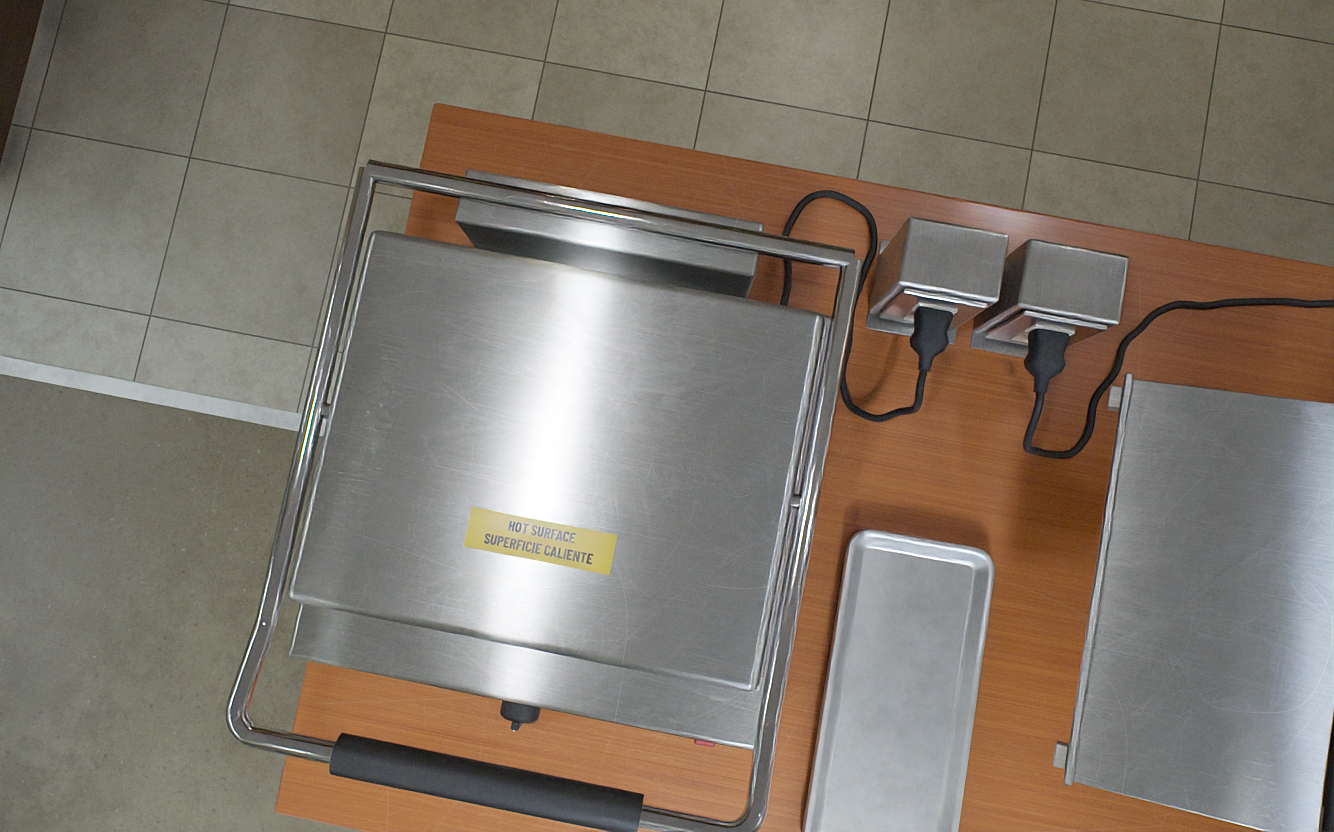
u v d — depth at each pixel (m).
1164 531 0.848
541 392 0.795
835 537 0.987
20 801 1.844
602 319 0.800
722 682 0.772
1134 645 0.842
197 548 1.888
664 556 0.781
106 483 1.902
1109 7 1.978
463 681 0.874
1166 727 0.825
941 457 0.994
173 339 1.928
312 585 0.781
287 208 1.953
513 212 0.828
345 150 1.963
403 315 0.802
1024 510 0.988
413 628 0.879
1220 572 0.830
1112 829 0.957
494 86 1.974
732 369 0.795
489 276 0.804
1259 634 0.814
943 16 1.979
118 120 1.974
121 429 1.912
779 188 1.023
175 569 1.884
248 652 0.773
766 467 0.787
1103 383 0.994
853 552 0.966
